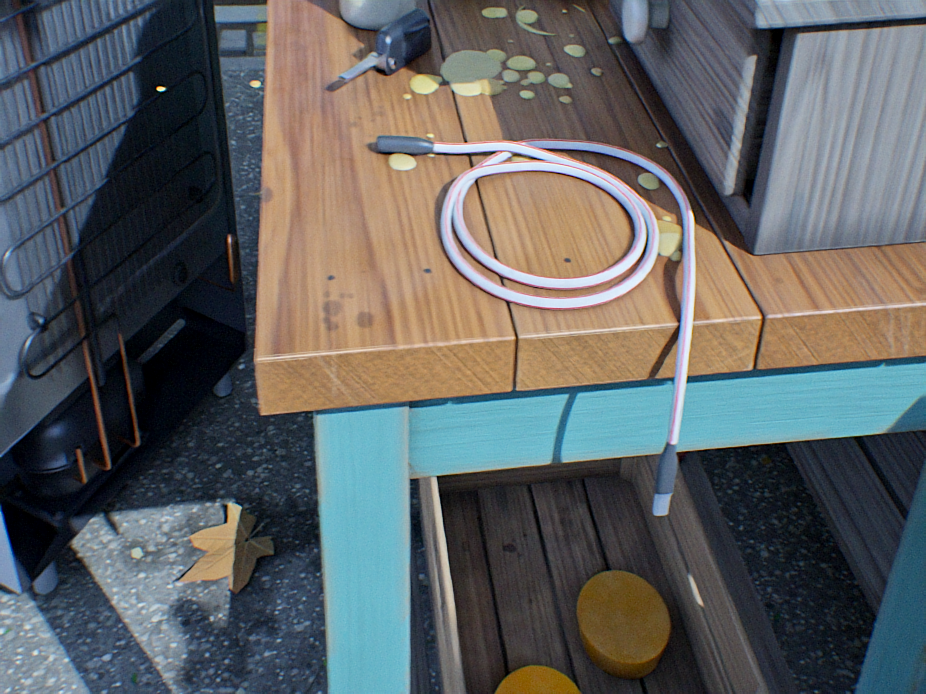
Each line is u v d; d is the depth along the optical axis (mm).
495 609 1141
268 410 535
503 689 1017
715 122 603
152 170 1420
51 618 1404
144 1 1337
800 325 566
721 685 1015
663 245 604
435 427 618
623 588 1115
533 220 625
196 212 1534
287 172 659
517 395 616
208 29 1431
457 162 676
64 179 1255
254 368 1797
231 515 1526
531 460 644
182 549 1494
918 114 572
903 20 543
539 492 1260
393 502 621
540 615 1124
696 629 1076
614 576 1126
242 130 2445
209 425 1687
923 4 532
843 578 1495
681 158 688
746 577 1188
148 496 1569
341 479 606
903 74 559
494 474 1251
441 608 1029
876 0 526
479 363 543
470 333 539
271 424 1693
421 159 677
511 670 1071
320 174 658
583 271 586
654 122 729
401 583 656
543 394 619
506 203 639
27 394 1296
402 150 674
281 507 1558
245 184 2261
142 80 1337
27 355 1281
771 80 577
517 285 573
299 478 1603
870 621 1441
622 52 813
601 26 854
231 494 1575
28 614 1409
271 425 1691
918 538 777
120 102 1308
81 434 1435
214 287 1731
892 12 531
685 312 549
